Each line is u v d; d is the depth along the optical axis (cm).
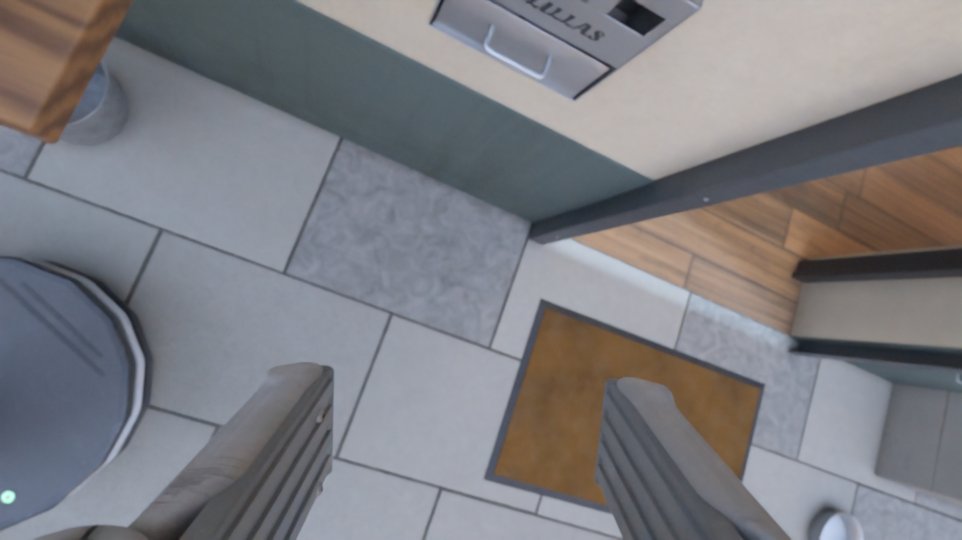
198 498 7.1
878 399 212.3
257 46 114.9
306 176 151.0
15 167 130.2
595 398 173.1
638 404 10.9
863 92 68.1
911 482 196.2
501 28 66.5
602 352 175.0
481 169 140.6
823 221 209.8
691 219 190.5
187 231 140.8
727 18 64.1
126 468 133.0
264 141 148.2
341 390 150.0
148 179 138.9
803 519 196.8
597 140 104.7
